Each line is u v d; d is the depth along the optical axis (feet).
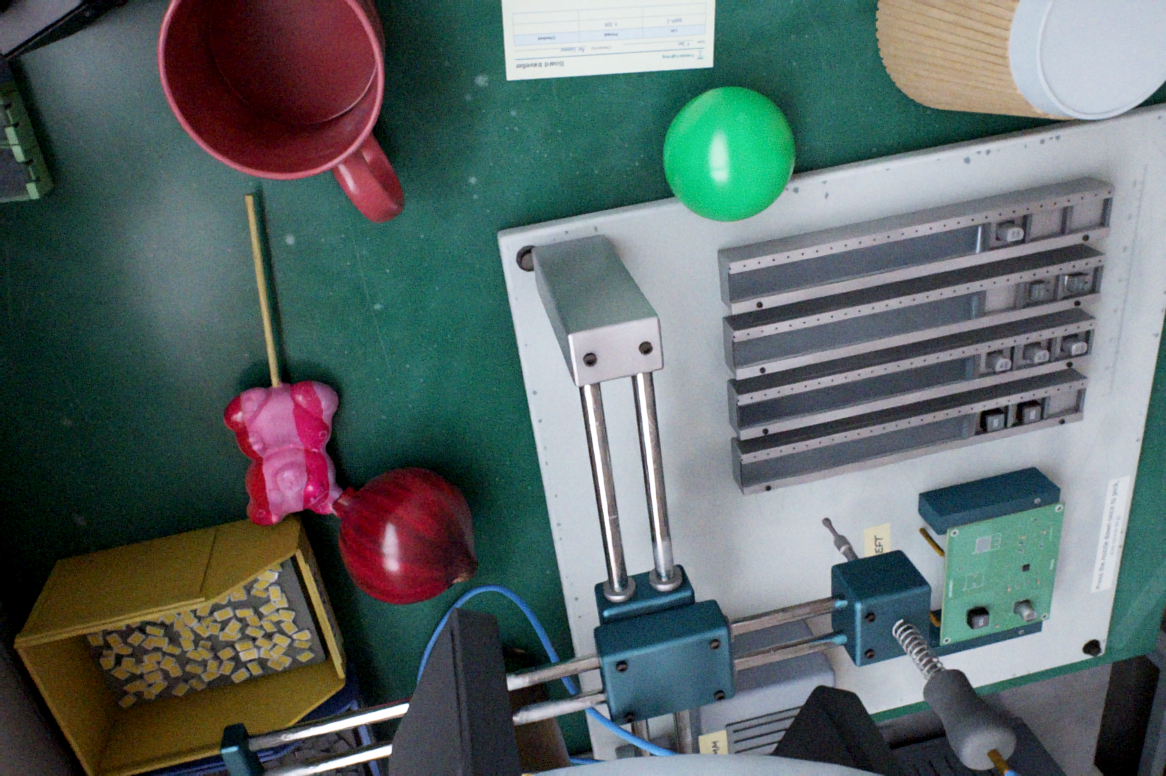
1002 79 1.332
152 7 1.352
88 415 1.610
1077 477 2.036
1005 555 1.975
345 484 1.764
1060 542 2.116
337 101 1.443
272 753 1.735
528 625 2.000
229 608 1.763
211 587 1.585
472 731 0.241
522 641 2.017
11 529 1.680
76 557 1.720
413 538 1.576
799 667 1.902
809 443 1.776
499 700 0.256
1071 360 1.802
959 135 1.673
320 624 1.878
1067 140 1.665
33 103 1.380
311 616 1.818
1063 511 1.949
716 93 1.437
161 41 1.087
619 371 1.285
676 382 1.742
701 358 1.729
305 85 1.424
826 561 2.012
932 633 2.079
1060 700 2.652
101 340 1.556
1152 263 1.818
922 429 1.832
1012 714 2.641
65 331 1.538
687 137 1.424
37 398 1.580
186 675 1.820
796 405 1.733
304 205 1.518
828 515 1.955
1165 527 2.224
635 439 1.782
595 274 1.421
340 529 1.649
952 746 1.300
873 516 1.979
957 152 1.638
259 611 1.784
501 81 1.487
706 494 1.872
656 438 1.383
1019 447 1.967
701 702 1.502
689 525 1.899
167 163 1.451
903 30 1.489
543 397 1.705
